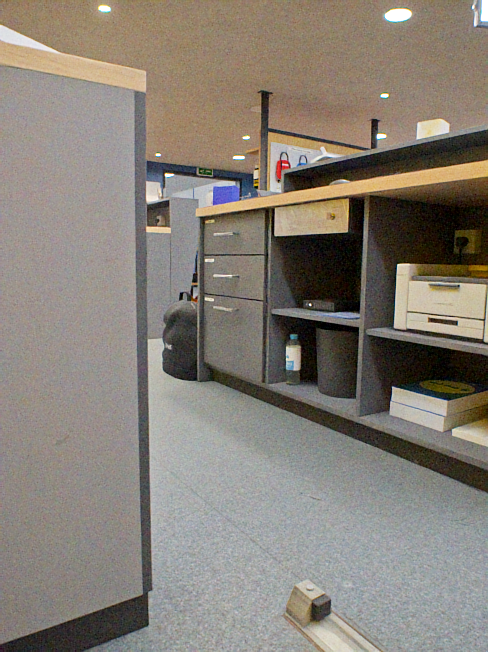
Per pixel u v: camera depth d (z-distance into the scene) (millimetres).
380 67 4305
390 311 1675
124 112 674
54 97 622
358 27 3564
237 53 4073
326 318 1772
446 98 5066
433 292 1451
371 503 1261
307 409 1938
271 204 1901
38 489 671
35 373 652
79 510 707
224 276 2202
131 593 770
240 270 2170
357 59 4146
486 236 1743
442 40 3727
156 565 988
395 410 1661
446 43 3776
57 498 687
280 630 813
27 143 612
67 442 686
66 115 633
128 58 4188
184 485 1353
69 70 628
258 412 2025
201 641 786
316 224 1738
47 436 670
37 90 610
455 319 1395
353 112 5648
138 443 747
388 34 3661
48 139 625
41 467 670
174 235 3874
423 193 1491
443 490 1334
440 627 818
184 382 2509
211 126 6352
